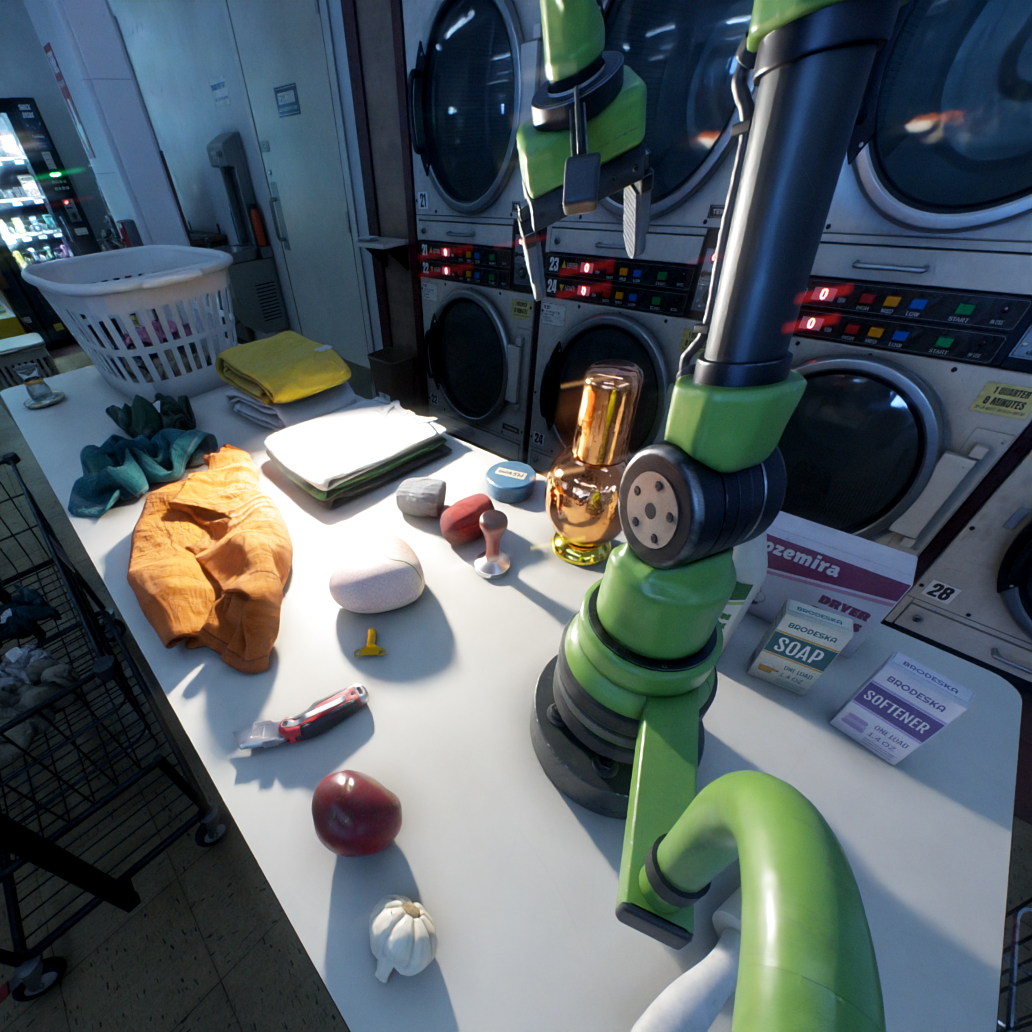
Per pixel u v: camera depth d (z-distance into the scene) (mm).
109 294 1033
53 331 4951
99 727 1574
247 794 466
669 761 312
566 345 1964
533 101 338
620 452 576
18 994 1007
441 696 536
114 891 993
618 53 320
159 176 1606
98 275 1398
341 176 2521
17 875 1254
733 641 569
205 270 1128
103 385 1392
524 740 491
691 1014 305
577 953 361
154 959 1103
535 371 2192
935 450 1290
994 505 1287
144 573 626
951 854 394
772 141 186
